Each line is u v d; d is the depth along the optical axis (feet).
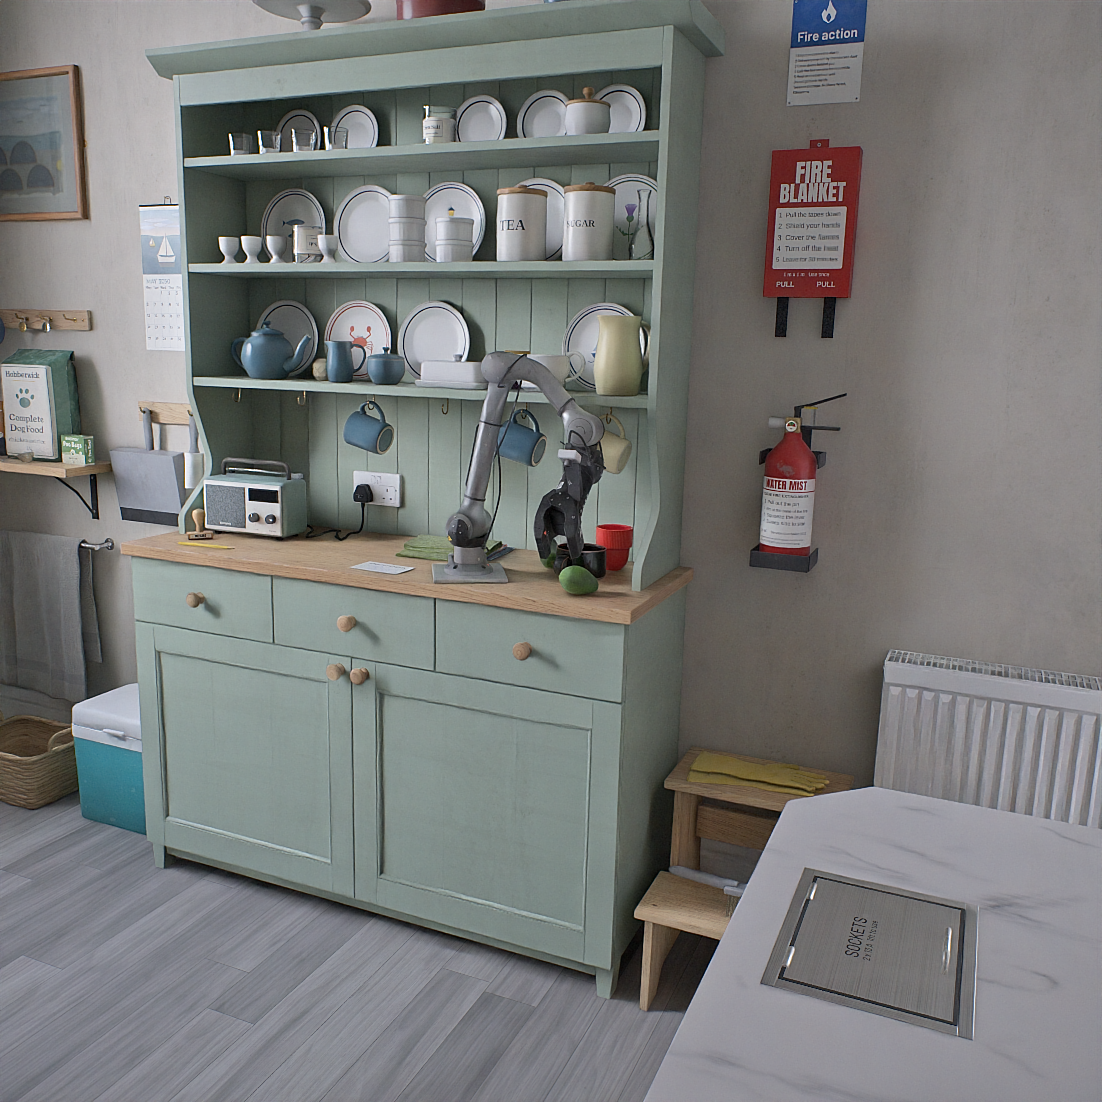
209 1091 6.208
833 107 6.934
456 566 7.253
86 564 10.336
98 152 9.551
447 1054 6.585
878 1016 2.435
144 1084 6.251
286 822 8.068
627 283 7.600
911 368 7.018
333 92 7.488
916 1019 2.420
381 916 8.139
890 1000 2.490
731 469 7.644
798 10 6.911
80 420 10.149
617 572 7.574
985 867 3.157
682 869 7.021
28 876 8.594
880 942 2.734
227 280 8.738
